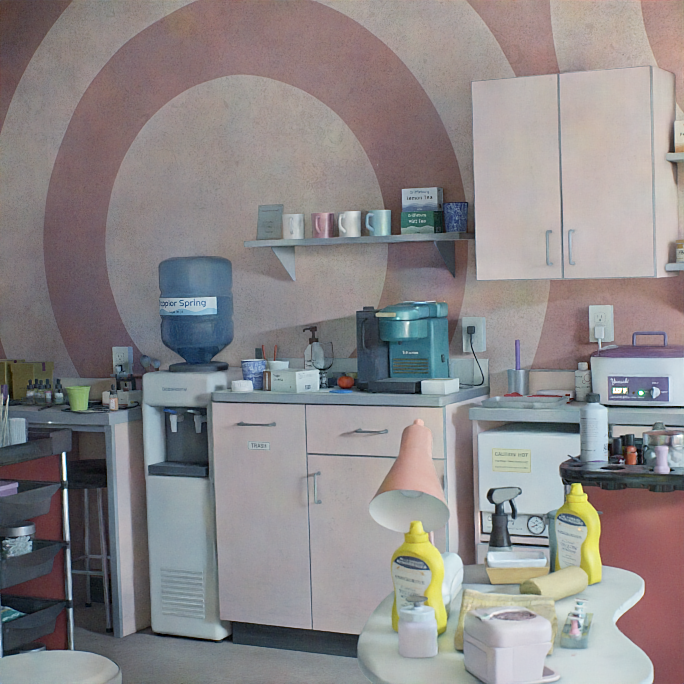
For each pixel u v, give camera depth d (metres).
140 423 5.233
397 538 4.603
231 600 4.917
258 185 5.226
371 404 4.601
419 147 4.917
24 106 5.712
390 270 4.999
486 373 4.838
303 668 4.672
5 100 5.755
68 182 5.632
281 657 4.812
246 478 4.857
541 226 4.427
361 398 4.616
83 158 5.590
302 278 5.165
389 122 4.964
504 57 4.751
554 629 2.372
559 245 4.404
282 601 4.821
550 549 2.841
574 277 4.388
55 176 5.660
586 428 3.125
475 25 4.792
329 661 4.746
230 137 5.269
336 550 4.711
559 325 4.722
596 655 2.239
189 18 5.320
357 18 4.996
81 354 5.656
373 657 2.269
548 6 4.669
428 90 4.888
